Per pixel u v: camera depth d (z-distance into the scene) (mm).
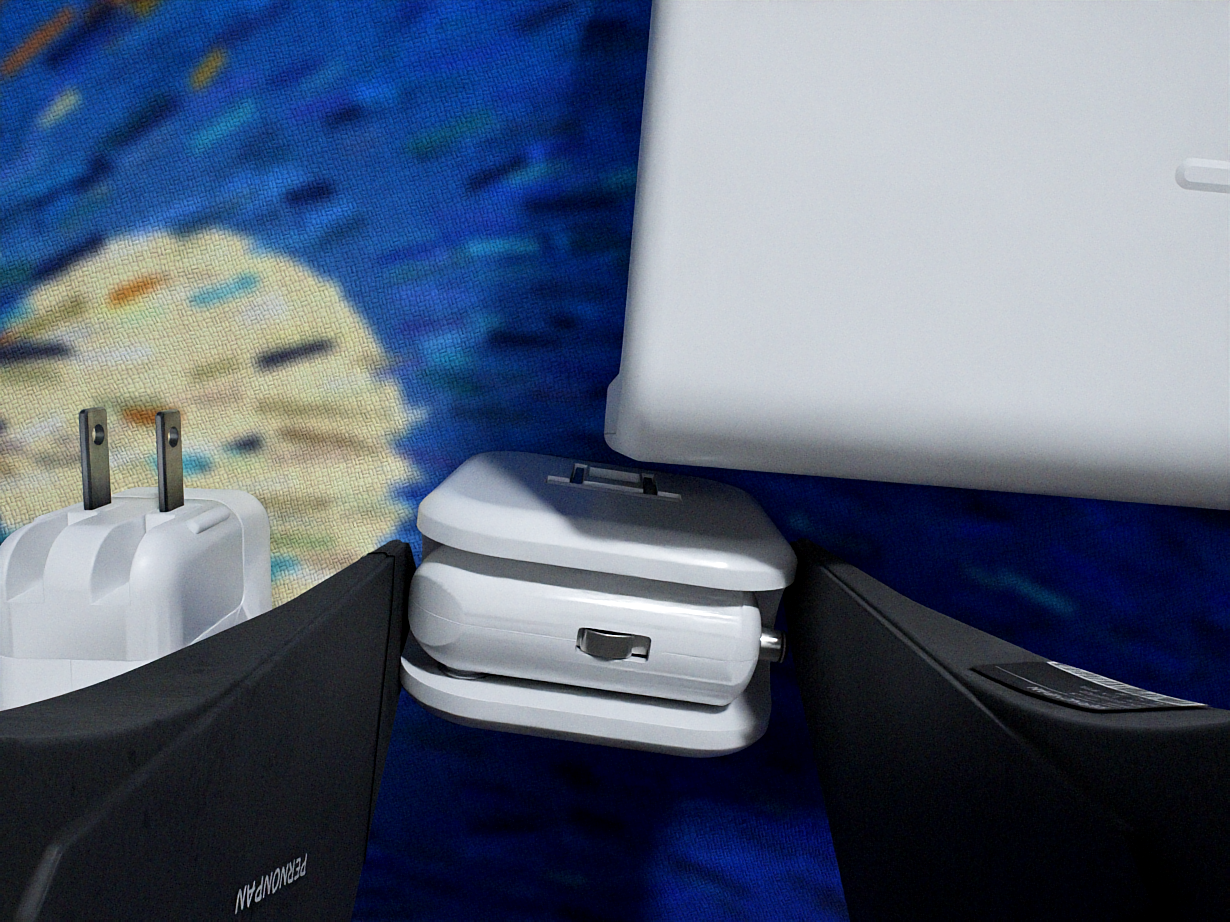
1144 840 57
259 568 175
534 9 171
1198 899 52
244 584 168
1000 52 99
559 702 130
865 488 184
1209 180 101
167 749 70
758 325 104
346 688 112
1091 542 186
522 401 181
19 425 181
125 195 175
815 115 100
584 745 192
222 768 78
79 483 183
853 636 112
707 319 104
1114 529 186
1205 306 104
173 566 142
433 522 128
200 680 82
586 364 180
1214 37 98
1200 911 52
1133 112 100
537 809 194
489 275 178
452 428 182
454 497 130
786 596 148
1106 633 189
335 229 176
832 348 105
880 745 104
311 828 101
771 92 99
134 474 183
